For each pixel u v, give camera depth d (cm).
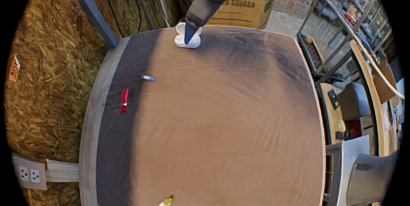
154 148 24.7
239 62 31.3
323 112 112.7
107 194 20.2
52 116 16.5
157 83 30.1
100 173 22.1
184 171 22.9
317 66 112.6
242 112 26.7
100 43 35.6
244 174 22.1
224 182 21.8
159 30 37.8
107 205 19.0
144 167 23.2
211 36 35.1
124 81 31.1
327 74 88.6
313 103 26.3
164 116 27.1
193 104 27.8
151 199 20.6
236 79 29.5
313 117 25.0
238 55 32.1
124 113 27.7
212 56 32.2
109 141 25.2
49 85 15.1
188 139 25.2
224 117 26.5
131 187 21.4
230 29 36.2
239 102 27.5
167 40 35.5
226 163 23.2
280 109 26.4
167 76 30.7
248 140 24.5
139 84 30.4
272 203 19.1
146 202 20.3
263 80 29.2
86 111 28.6
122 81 31.2
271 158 22.8
